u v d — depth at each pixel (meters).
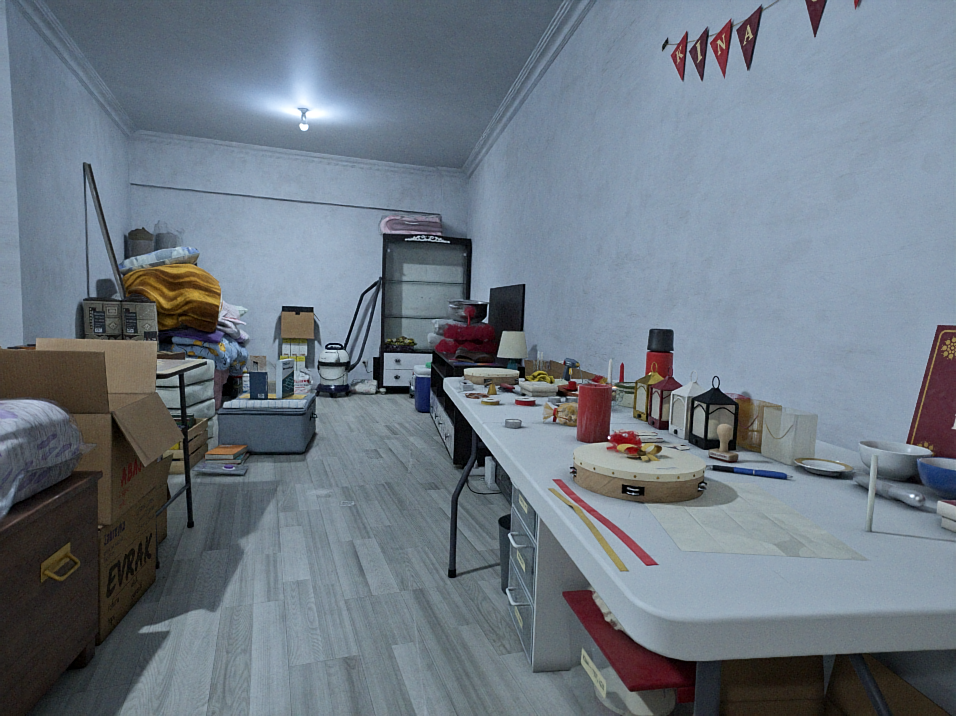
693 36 2.037
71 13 3.569
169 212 6.245
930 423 1.092
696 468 0.900
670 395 1.415
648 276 2.319
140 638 1.818
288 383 4.441
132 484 1.915
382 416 5.441
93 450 1.742
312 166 6.607
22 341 3.375
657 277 2.244
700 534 0.751
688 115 2.052
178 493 2.527
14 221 3.315
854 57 1.350
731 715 1.249
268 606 2.018
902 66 1.229
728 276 1.793
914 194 1.190
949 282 1.115
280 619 1.939
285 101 4.884
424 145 6.019
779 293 1.566
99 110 4.984
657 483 0.865
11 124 3.271
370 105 4.883
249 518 2.810
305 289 6.767
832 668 1.274
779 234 1.573
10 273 3.335
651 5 2.362
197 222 6.339
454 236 7.138
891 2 1.262
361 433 4.703
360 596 2.103
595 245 2.894
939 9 1.157
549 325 3.640
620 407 1.725
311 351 6.854
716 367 1.844
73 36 3.882
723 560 0.676
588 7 3.050
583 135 3.105
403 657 1.753
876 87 1.289
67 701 1.542
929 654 1.145
